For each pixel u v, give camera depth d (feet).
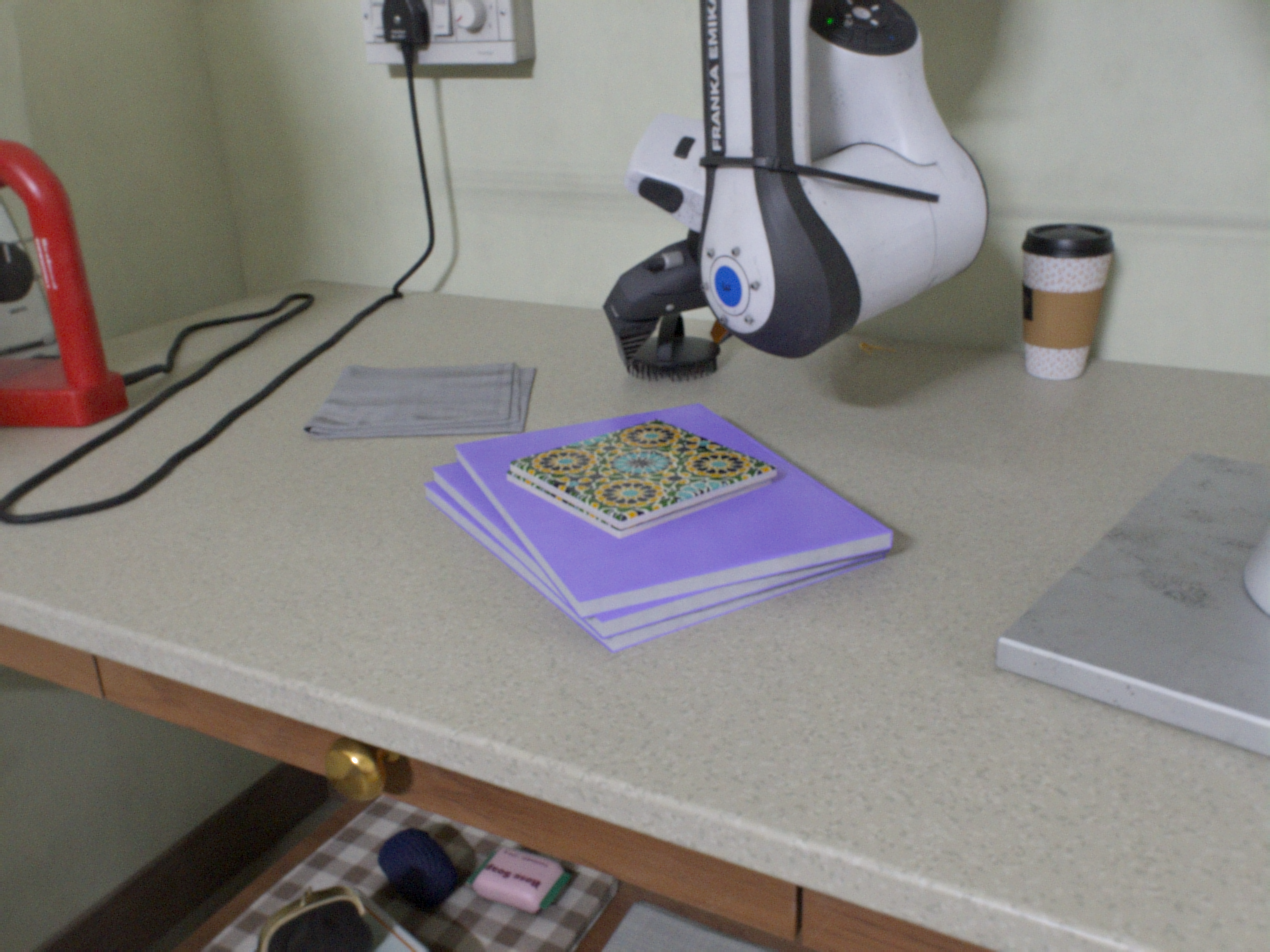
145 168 4.135
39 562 2.195
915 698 1.672
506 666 1.792
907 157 2.182
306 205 4.314
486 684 1.747
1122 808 1.439
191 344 3.569
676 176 2.536
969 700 1.663
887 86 2.159
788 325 2.100
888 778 1.508
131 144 4.072
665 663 1.783
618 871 1.806
